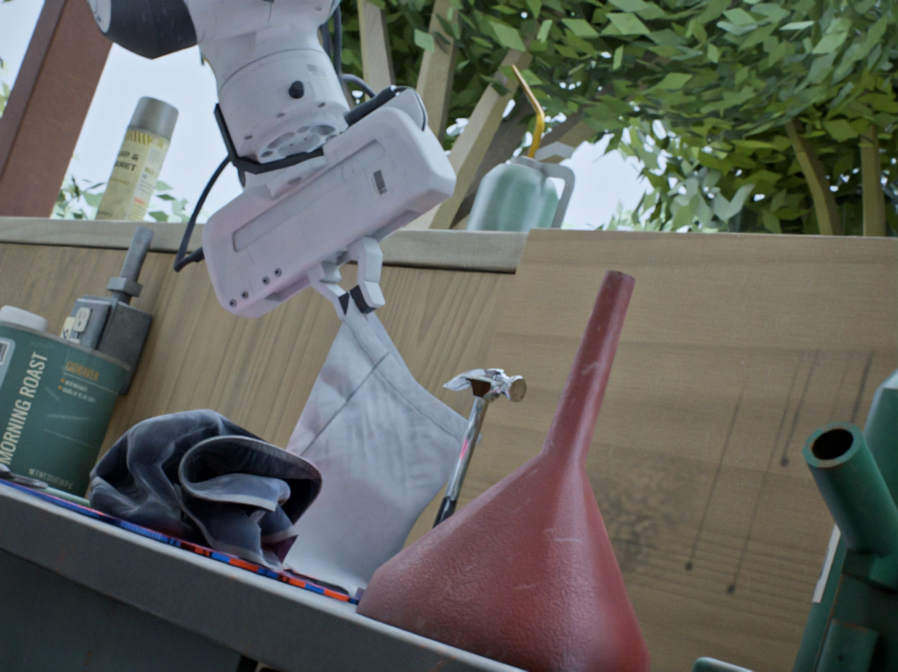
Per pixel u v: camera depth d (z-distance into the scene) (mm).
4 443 2063
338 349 1339
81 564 923
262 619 776
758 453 1350
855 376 1301
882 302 1304
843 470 803
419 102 1356
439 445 1347
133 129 2657
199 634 813
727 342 1415
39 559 962
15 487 1249
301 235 1379
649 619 1380
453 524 814
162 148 2665
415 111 1354
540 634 766
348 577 1318
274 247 1391
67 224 2609
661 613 1372
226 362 2119
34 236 2692
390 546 1326
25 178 2935
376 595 803
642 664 799
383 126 1350
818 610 885
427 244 1863
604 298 842
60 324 2522
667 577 1380
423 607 778
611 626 787
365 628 716
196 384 2158
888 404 893
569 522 806
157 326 2289
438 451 1345
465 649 764
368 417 1330
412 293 1864
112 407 2139
